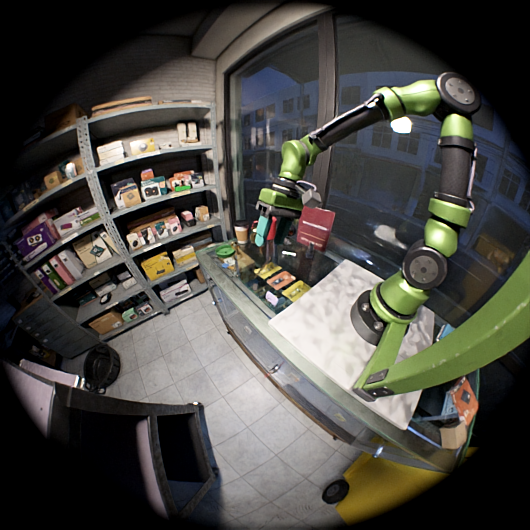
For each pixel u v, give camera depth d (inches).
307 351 10.94
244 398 31.37
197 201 54.49
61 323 19.49
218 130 39.24
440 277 5.65
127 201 27.26
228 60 15.29
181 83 19.22
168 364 36.77
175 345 42.83
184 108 20.49
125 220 37.77
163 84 16.23
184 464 10.11
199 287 60.36
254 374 37.60
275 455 17.50
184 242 53.97
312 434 21.98
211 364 39.21
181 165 41.53
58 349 17.71
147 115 17.40
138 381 29.18
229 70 19.07
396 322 8.82
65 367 18.83
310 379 9.60
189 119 28.51
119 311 43.32
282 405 29.81
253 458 16.66
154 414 11.10
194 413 21.74
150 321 49.11
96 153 18.45
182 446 14.04
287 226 13.24
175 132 32.05
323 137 6.98
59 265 17.09
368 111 4.25
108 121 11.27
